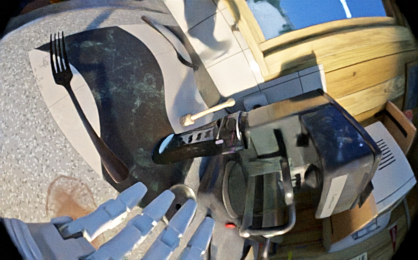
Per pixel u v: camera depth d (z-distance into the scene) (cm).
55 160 7.0
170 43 27.7
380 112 26.8
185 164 23.3
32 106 5.2
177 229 7.5
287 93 41.3
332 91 35.2
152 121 19.6
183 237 17.1
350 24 20.9
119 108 15.2
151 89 21.0
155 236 13.5
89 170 10.1
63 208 6.1
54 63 7.3
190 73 33.8
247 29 30.5
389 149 16.6
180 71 30.0
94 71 12.5
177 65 29.5
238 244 30.3
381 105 25.6
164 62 25.6
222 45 38.2
